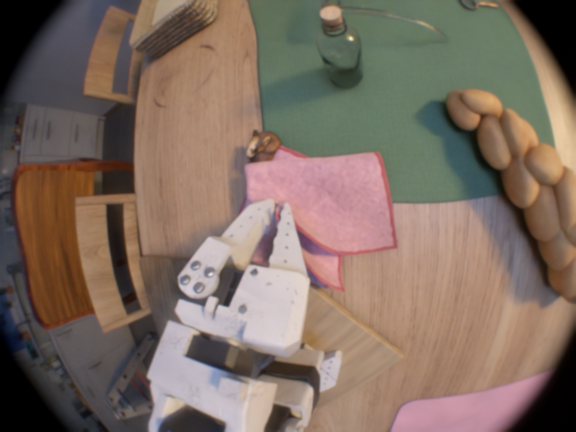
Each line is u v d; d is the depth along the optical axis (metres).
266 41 0.231
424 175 0.190
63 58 0.629
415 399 0.205
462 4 0.132
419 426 0.199
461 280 0.183
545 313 0.132
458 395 0.179
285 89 0.230
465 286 0.181
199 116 0.276
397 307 0.211
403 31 0.173
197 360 0.082
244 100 0.250
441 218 0.188
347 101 0.209
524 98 0.129
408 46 0.175
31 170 0.392
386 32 0.180
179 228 0.307
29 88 0.644
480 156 0.165
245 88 0.248
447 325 0.190
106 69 0.412
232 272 0.113
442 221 0.188
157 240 0.330
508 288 0.159
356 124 0.209
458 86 0.163
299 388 0.144
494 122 0.128
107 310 0.443
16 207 0.353
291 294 0.098
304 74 0.221
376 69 0.193
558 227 0.097
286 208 0.154
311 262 0.197
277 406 0.129
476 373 0.172
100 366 1.286
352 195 0.207
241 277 0.116
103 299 0.441
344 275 0.229
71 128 1.251
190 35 0.275
